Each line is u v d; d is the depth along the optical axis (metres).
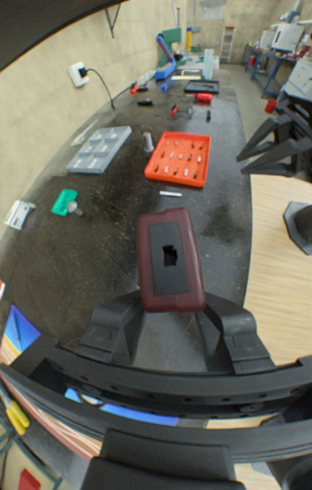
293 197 0.341
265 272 0.286
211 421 0.174
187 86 0.538
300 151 0.090
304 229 0.270
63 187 0.350
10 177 0.323
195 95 0.432
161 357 0.170
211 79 0.578
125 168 0.329
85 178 0.344
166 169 0.291
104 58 0.439
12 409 0.130
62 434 0.119
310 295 0.235
